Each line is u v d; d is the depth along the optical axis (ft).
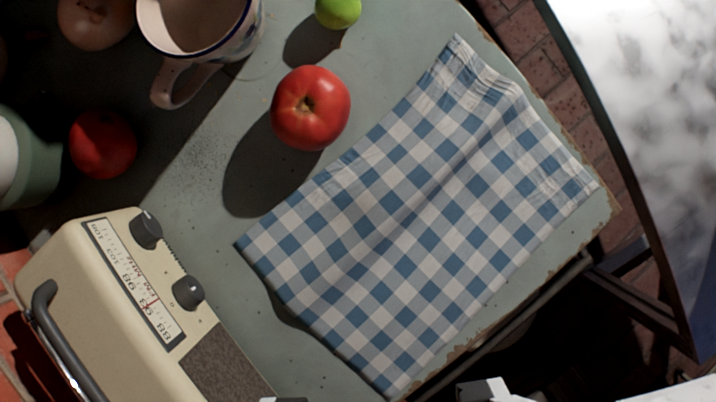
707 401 0.315
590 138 4.172
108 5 1.242
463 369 1.784
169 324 1.193
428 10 1.415
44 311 0.979
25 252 1.513
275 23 1.437
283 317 1.511
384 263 1.475
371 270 1.474
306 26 1.434
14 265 1.418
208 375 1.202
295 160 1.469
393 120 1.442
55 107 1.452
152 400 1.089
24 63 1.482
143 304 1.141
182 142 1.480
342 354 1.506
